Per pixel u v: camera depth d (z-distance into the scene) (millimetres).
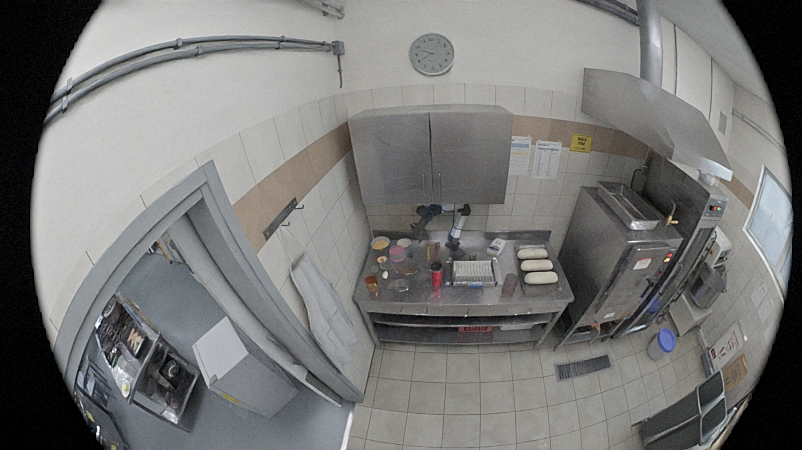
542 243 1879
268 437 1246
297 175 984
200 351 1133
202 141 466
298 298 977
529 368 1752
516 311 1498
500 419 1414
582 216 1538
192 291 2678
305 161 1043
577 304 1521
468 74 1284
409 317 1856
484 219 1900
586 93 1141
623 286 1129
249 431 1244
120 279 210
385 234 2069
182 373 1365
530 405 1457
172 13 189
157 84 260
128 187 244
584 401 1322
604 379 1418
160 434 687
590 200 1415
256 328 864
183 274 2997
